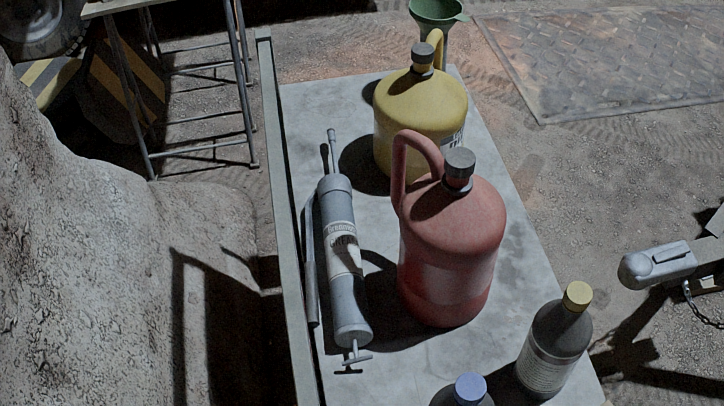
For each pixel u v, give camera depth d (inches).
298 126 49.56
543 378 30.63
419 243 31.38
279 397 66.89
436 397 26.60
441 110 40.54
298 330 30.07
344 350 35.70
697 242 56.07
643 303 73.50
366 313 35.44
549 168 90.80
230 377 61.84
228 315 67.42
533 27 118.24
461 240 30.59
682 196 86.09
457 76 53.75
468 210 30.80
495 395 33.28
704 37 118.05
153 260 61.08
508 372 34.26
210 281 67.98
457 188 30.58
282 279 32.23
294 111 50.89
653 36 117.22
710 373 65.50
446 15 48.50
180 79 109.11
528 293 38.01
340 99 51.81
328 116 50.31
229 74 109.41
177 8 128.15
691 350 68.07
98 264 52.76
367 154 47.09
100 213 57.02
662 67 109.31
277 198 36.21
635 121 98.30
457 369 34.54
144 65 95.50
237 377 62.49
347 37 116.46
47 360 41.49
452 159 29.67
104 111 83.28
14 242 41.34
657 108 100.32
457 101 41.30
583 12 122.76
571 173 90.00
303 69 109.48
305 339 29.71
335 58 111.58
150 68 96.88
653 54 112.41
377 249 40.84
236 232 78.67
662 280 53.99
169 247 65.29
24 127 46.17
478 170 45.64
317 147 47.78
